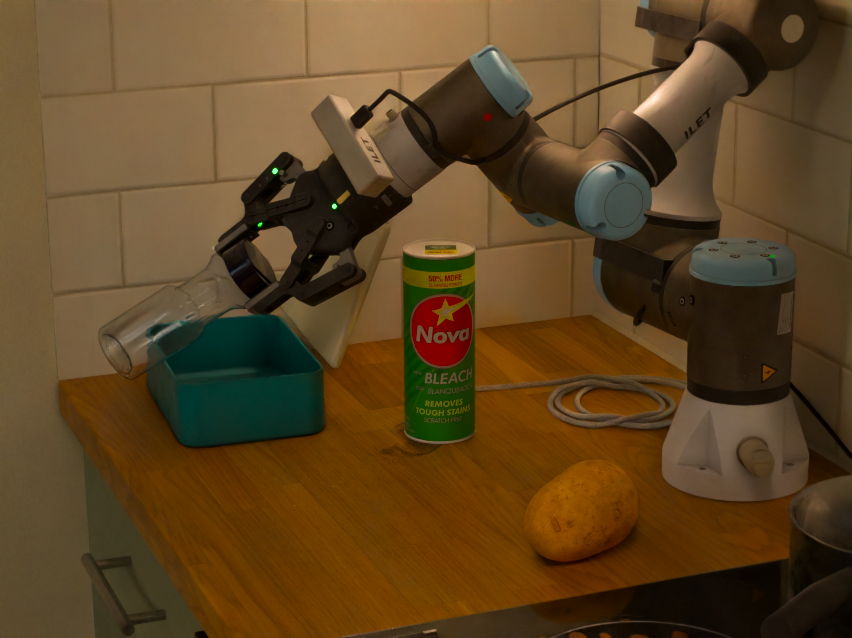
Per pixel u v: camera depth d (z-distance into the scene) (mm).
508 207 2191
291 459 1840
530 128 1728
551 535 1582
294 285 1750
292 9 2041
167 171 2039
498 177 1739
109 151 2012
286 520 1703
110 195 2024
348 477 1796
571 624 1494
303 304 1995
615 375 2062
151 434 1905
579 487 1597
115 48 1986
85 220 2022
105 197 2023
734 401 1729
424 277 1828
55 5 1953
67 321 2043
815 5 1704
